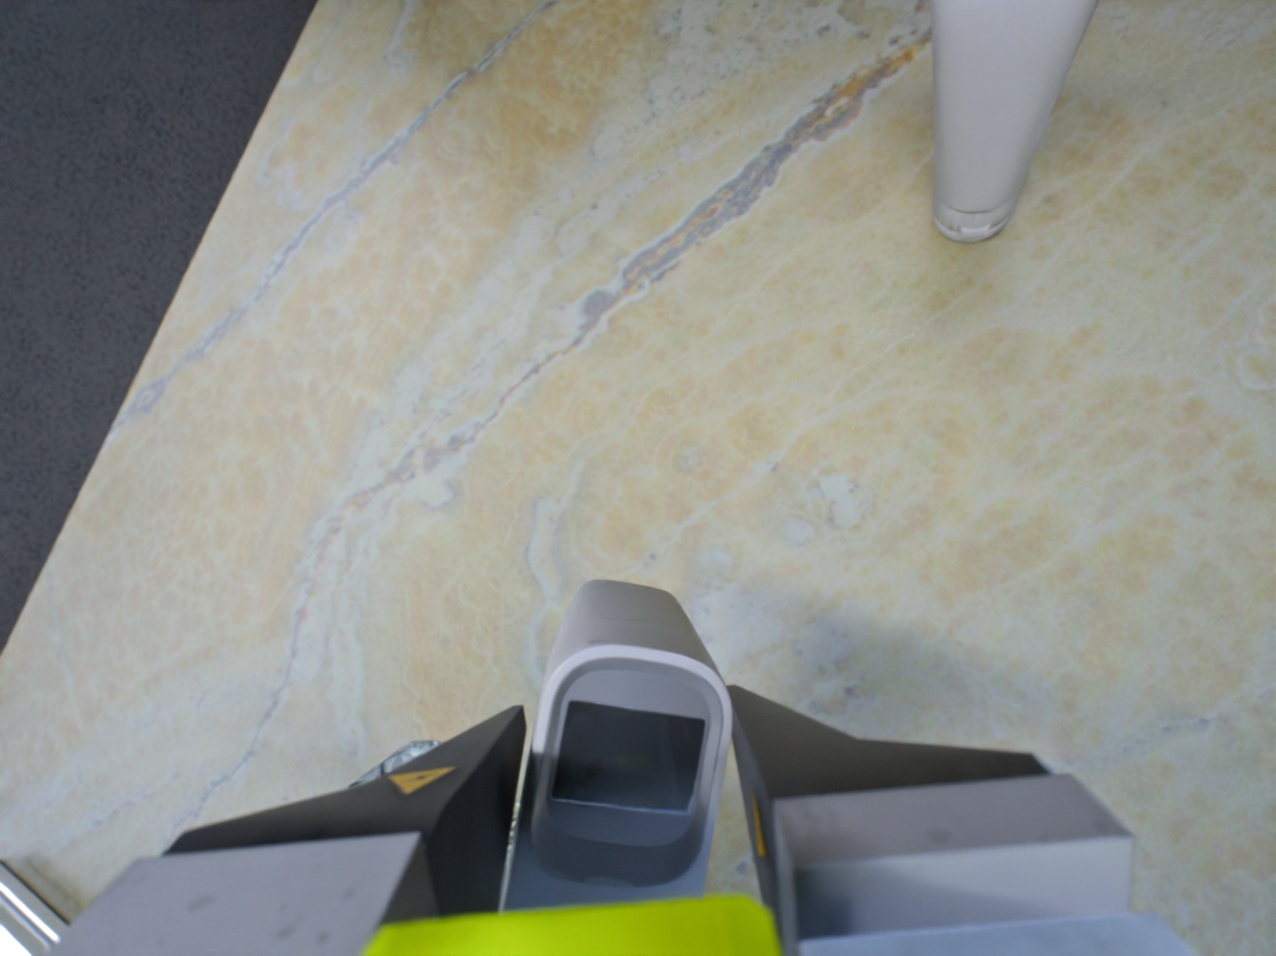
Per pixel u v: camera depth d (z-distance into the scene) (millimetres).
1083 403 308
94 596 488
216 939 72
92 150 1121
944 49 252
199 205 1187
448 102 499
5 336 1078
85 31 1115
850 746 101
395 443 433
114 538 497
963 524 312
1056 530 299
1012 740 284
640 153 428
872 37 394
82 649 479
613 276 411
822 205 377
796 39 411
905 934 75
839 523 330
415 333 452
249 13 1215
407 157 498
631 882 125
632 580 357
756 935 54
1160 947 70
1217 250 306
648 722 127
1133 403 301
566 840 124
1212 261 306
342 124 532
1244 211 306
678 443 369
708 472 359
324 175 524
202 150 1187
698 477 360
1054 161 341
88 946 73
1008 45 244
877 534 323
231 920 74
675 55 439
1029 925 74
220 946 71
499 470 402
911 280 349
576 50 469
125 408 531
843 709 308
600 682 126
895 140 372
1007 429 316
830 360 353
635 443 377
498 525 393
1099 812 76
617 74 451
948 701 296
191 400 508
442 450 420
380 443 437
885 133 375
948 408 327
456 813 98
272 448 468
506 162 464
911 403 333
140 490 501
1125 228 321
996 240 340
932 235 352
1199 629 273
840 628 318
